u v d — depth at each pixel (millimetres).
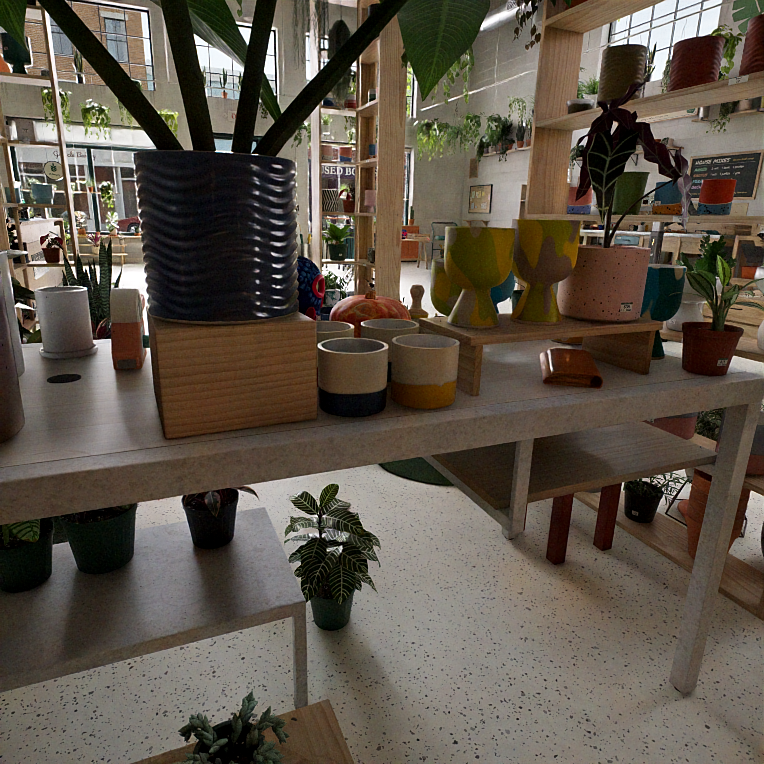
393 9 761
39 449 648
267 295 693
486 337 852
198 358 670
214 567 1195
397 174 3598
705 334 1007
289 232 708
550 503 2066
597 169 942
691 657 1202
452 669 1294
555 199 2257
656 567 1697
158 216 648
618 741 1125
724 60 7451
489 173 12601
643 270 964
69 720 1141
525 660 1326
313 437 701
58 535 1780
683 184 971
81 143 10464
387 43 3351
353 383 745
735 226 7122
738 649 1377
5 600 1079
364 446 729
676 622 1465
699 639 1193
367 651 1342
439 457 1095
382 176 3562
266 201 663
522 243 914
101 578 1150
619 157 920
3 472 588
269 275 688
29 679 920
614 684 1263
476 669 1296
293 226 722
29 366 986
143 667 1278
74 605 1070
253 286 677
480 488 963
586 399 878
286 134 734
